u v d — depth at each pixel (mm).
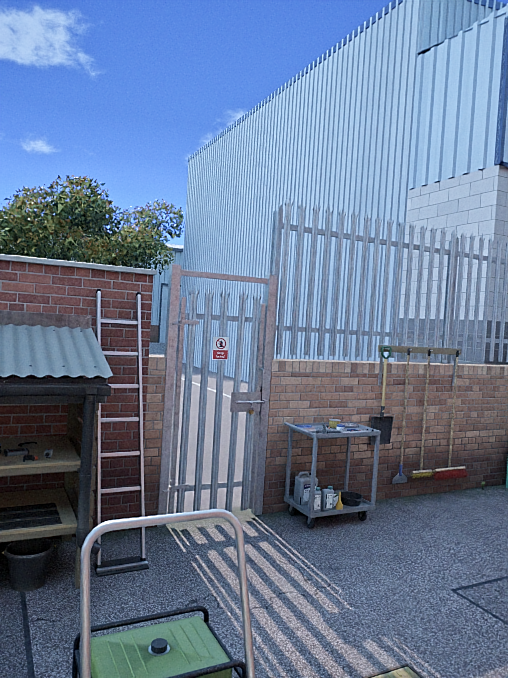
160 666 1993
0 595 3187
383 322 5399
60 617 2996
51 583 3364
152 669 1973
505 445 6259
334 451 5140
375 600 3400
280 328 4854
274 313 4761
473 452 6017
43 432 3929
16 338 3559
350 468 5237
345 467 5120
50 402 3128
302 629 3025
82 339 3754
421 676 2675
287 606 3262
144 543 3714
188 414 4426
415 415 5591
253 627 3015
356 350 5255
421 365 5590
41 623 2928
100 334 3922
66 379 3162
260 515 4781
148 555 3842
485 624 3196
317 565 3848
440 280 5724
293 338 4917
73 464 3270
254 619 3097
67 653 2684
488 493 5885
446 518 5000
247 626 1288
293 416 4912
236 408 4618
